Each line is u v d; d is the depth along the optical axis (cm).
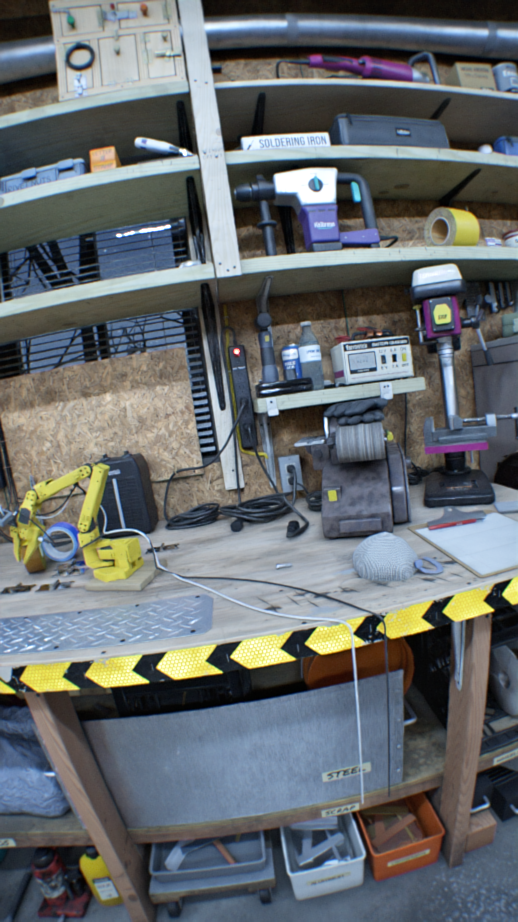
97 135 105.5
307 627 62.4
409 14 122.3
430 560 76.8
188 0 89.8
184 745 77.2
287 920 75.3
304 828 97.5
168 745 76.9
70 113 92.7
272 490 141.6
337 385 121.1
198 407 144.0
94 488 86.8
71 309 106.1
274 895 81.8
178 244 136.1
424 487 131.3
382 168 109.5
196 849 86.1
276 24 108.7
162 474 136.4
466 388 143.4
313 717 78.9
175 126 109.1
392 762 82.8
